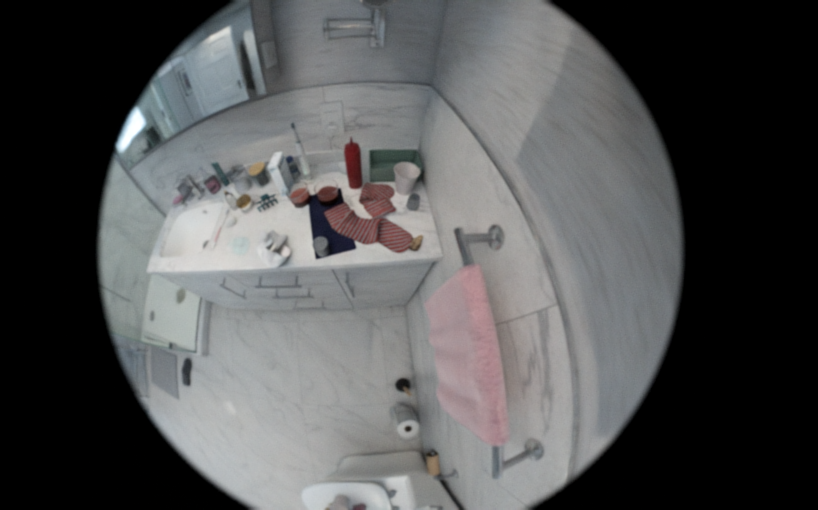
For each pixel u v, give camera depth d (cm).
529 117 19.7
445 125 47.1
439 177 57.6
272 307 109.0
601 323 11.9
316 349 116.5
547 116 16.5
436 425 65.0
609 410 6.6
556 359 17.0
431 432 71.8
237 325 115.6
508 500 11.3
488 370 20.7
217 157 59.3
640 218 7.4
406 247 58.6
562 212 18.1
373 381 109.6
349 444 85.3
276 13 20.6
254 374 100.6
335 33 32.7
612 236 11.2
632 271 8.6
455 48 31.4
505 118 25.0
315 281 72.1
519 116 21.7
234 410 82.1
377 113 61.2
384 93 54.1
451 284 31.4
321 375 108.3
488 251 35.3
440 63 41.8
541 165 20.3
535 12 7.5
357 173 63.6
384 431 92.3
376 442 87.7
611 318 10.7
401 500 42.1
